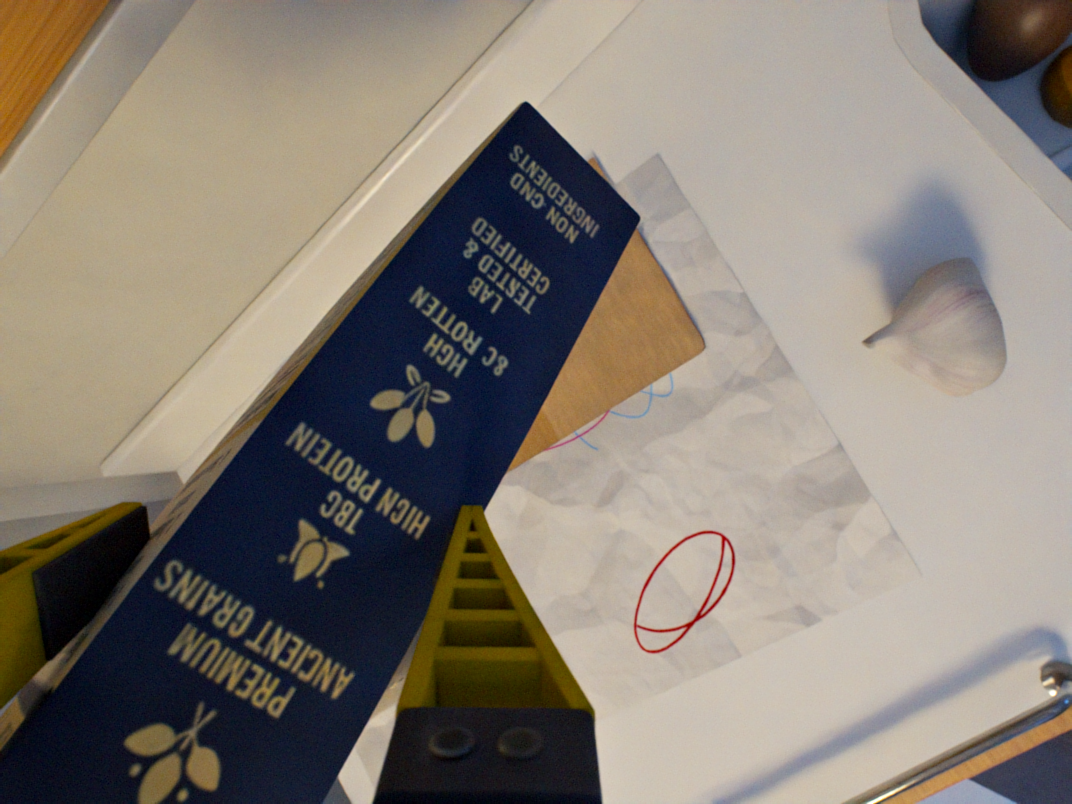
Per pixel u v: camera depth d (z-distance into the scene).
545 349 0.176
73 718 0.109
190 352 0.544
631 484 0.491
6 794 0.103
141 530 0.144
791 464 0.451
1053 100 0.482
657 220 0.484
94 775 0.108
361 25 0.390
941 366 0.376
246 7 0.344
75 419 0.532
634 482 0.490
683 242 0.477
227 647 0.122
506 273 0.175
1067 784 1.104
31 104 0.180
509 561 0.528
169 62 0.345
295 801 0.122
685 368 0.477
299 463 0.136
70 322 0.449
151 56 0.187
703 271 0.472
